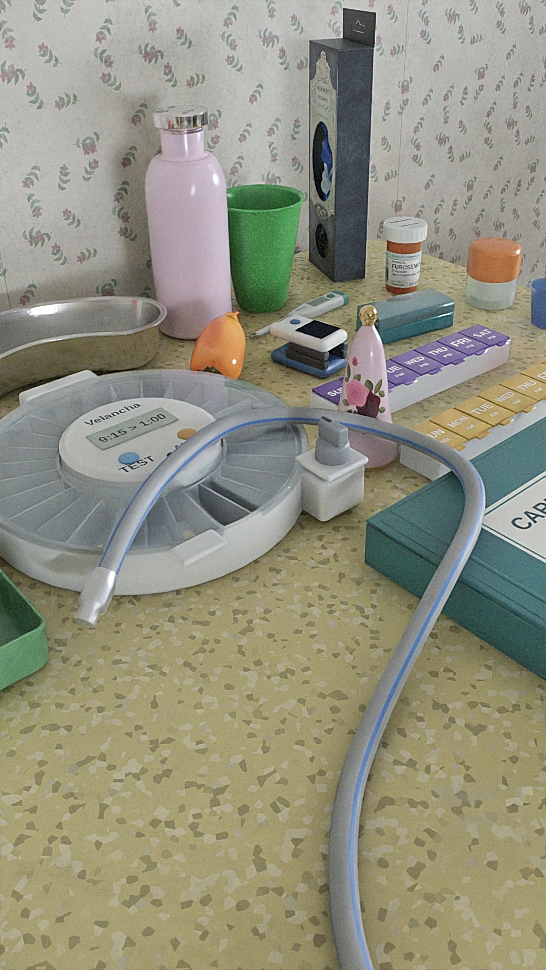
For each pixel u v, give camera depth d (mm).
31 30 709
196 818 378
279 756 405
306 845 367
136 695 438
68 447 547
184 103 830
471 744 409
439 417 615
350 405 589
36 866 360
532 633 434
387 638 469
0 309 798
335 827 361
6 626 476
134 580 490
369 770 390
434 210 1132
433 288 881
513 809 379
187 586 501
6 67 709
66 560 487
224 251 757
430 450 553
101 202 818
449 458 538
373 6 925
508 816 376
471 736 413
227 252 763
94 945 332
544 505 511
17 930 337
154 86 802
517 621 439
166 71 803
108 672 451
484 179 1172
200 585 507
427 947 329
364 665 452
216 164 721
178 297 761
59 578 497
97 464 530
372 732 400
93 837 371
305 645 465
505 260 803
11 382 698
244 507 543
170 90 814
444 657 456
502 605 443
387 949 329
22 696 438
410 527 496
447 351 704
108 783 394
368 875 355
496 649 460
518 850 363
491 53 1075
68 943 333
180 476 528
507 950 327
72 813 381
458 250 1201
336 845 354
